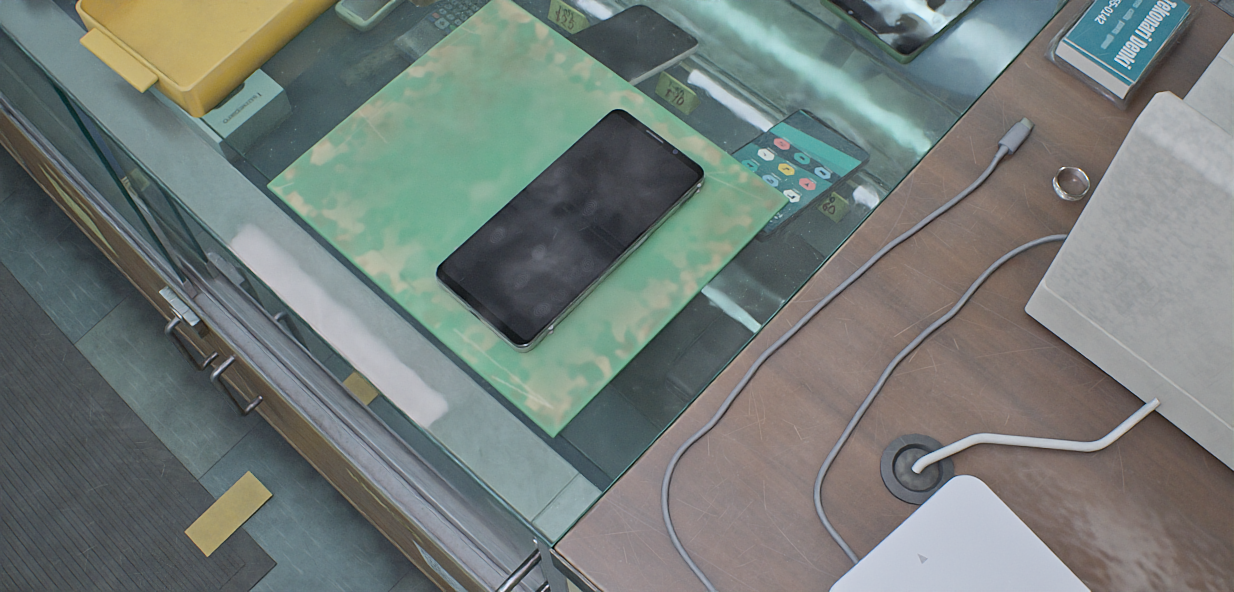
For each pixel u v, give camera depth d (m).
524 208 0.695
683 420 0.650
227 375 1.532
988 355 0.665
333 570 1.546
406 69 0.754
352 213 0.707
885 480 0.632
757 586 0.610
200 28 0.772
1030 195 0.712
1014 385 0.657
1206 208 0.510
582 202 0.697
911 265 0.691
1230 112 0.692
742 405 0.654
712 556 0.617
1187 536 0.616
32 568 1.541
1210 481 0.630
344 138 0.731
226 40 0.766
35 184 1.821
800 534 0.621
